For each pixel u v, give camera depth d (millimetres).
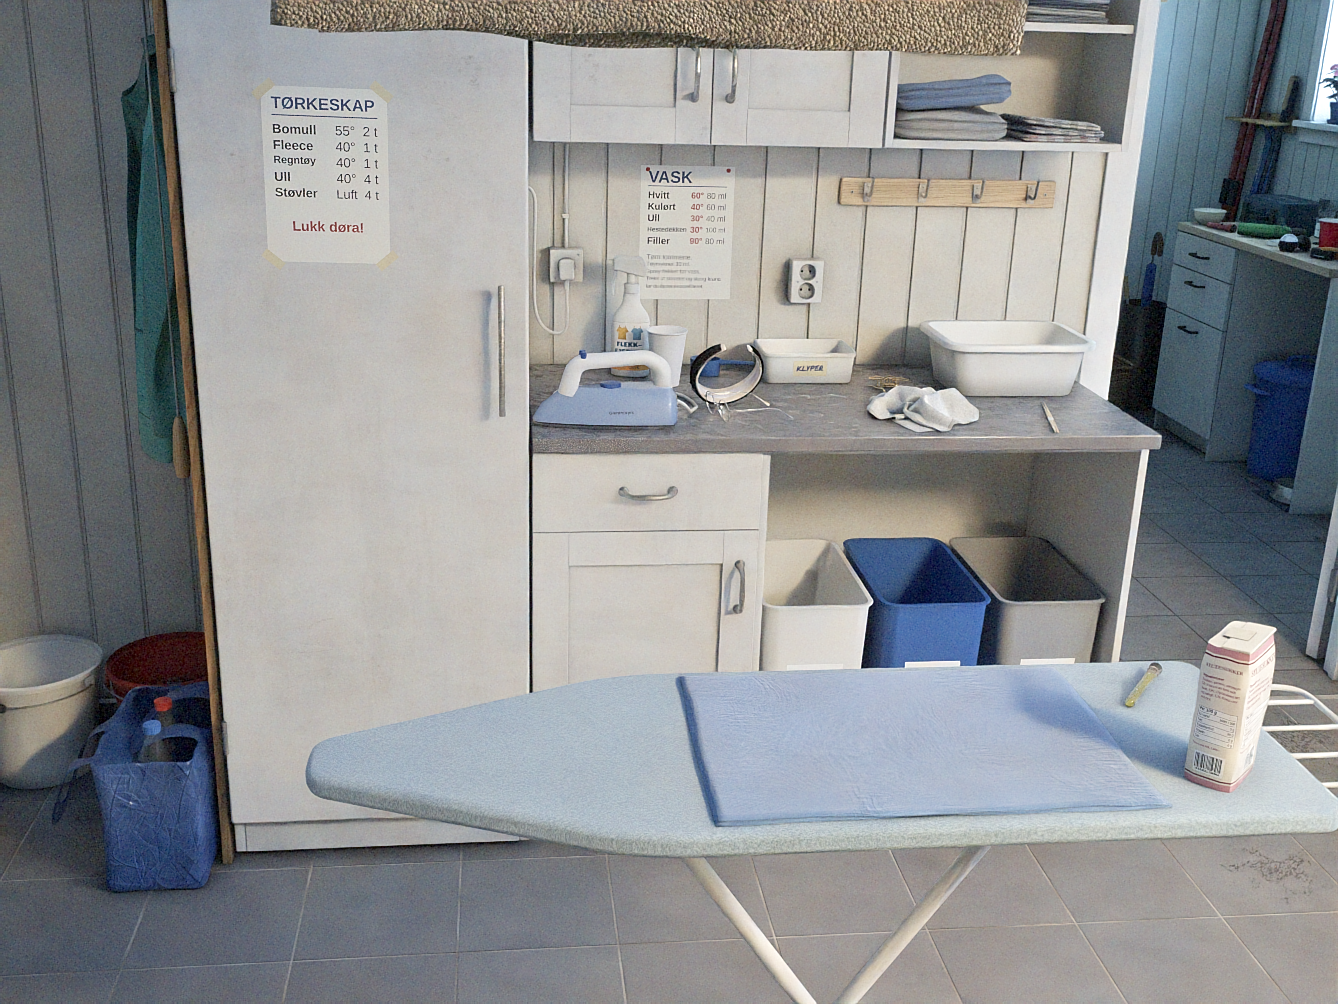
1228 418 5737
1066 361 3051
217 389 2546
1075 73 3148
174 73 2365
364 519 2656
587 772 1542
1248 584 4509
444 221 2498
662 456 2729
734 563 2819
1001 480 3443
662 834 1434
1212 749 1536
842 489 3401
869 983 1771
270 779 2805
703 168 3136
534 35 950
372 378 2573
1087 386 3399
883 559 3327
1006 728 1660
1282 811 1513
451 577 2714
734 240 3197
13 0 2867
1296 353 5680
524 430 2638
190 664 3324
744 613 2857
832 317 3282
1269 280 5567
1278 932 2771
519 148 2474
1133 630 4136
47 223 3013
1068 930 2755
